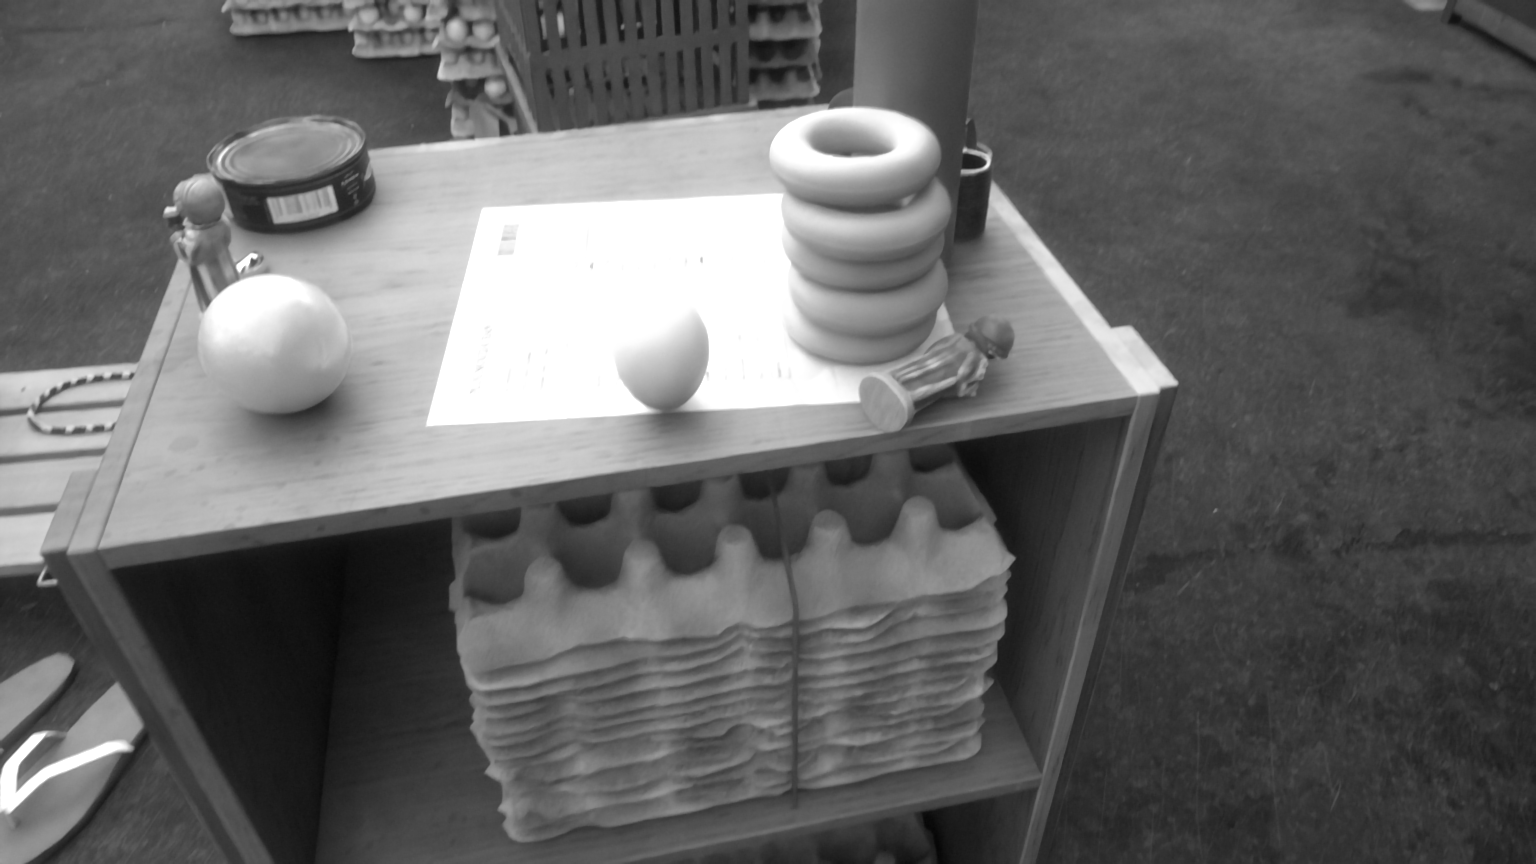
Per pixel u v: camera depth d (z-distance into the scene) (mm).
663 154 693
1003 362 519
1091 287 1713
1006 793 691
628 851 653
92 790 1039
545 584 541
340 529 452
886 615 587
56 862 999
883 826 933
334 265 595
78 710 1126
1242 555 1272
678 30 1840
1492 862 981
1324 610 1207
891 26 494
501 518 635
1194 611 1208
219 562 566
